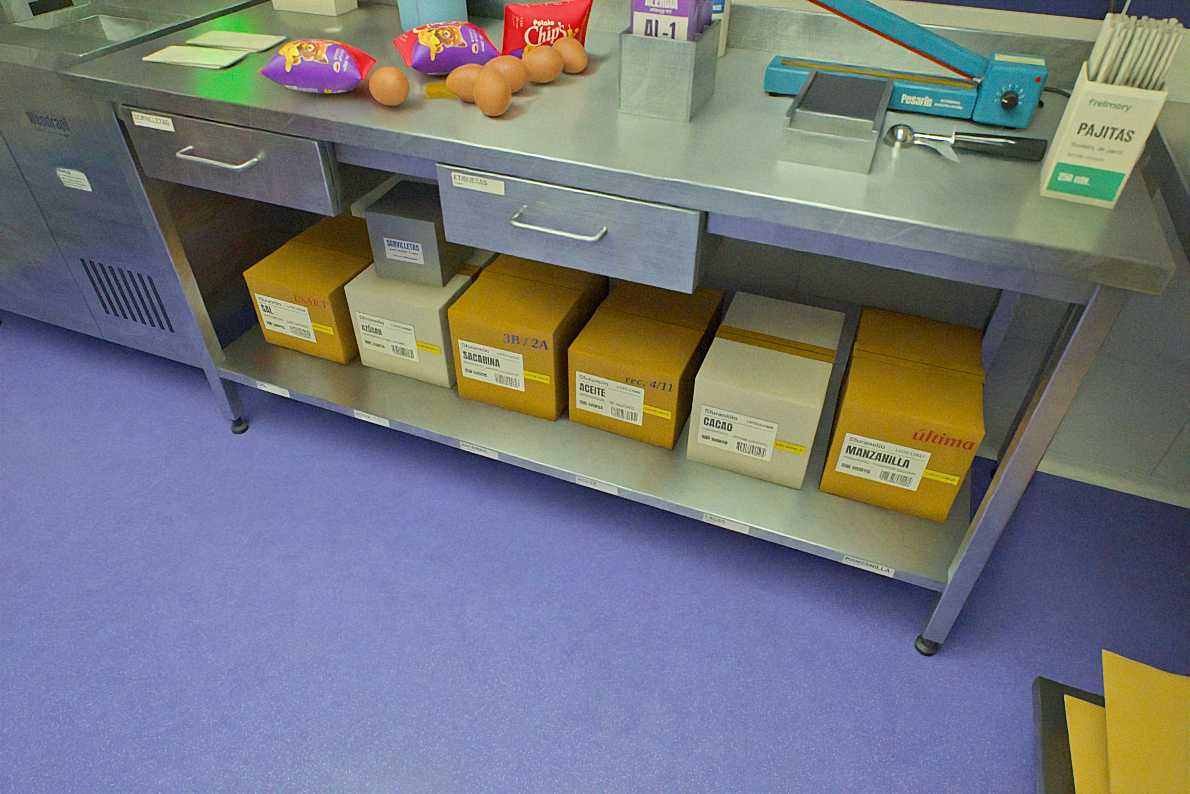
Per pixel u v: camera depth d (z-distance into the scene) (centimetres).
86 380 211.4
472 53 134.6
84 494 179.3
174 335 189.2
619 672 146.4
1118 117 94.2
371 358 179.9
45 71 150.4
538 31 137.2
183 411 202.1
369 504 178.1
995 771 133.1
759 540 171.5
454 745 135.2
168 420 199.3
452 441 164.8
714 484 154.4
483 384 168.5
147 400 205.3
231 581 161.2
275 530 171.8
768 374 146.7
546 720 139.0
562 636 152.2
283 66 122.8
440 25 133.7
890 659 149.3
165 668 145.8
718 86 135.5
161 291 180.2
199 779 130.2
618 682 144.8
